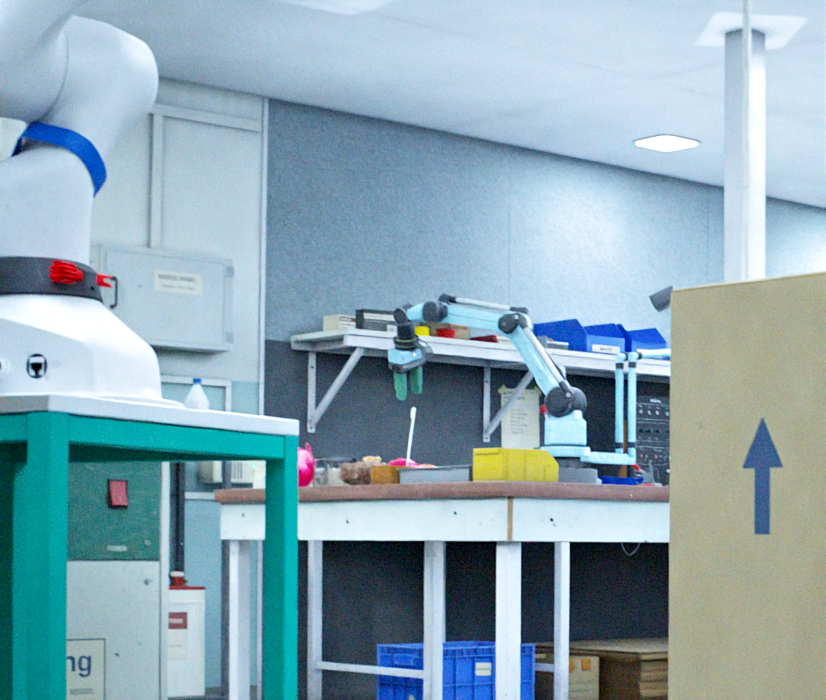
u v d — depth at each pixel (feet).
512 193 26.188
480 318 15.733
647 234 28.042
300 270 23.709
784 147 26.221
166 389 22.356
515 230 26.226
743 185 15.156
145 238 22.152
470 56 21.374
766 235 29.910
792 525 3.477
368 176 24.453
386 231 24.659
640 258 27.938
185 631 21.527
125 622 7.173
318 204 23.900
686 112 24.134
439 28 20.192
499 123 24.828
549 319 26.668
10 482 6.516
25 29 5.537
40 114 5.775
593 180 27.273
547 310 26.642
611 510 14.234
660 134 25.454
